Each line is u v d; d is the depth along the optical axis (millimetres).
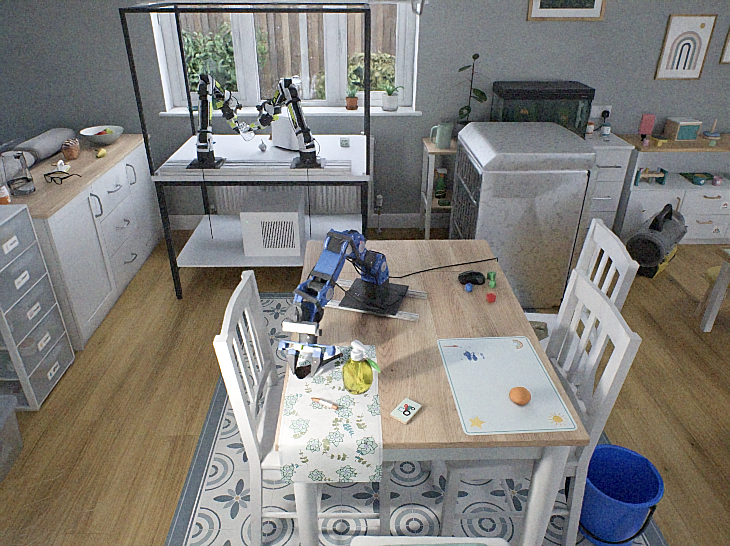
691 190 3860
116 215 3309
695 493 2121
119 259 3346
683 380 2721
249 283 1764
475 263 2213
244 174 3013
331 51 3904
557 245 3076
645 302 3380
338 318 1851
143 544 1923
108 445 2331
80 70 3763
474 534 1961
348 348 1699
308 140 3002
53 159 3300
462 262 2220
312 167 2987
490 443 1364
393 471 2211
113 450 2307
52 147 3361
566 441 1368
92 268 3013
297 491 1468
